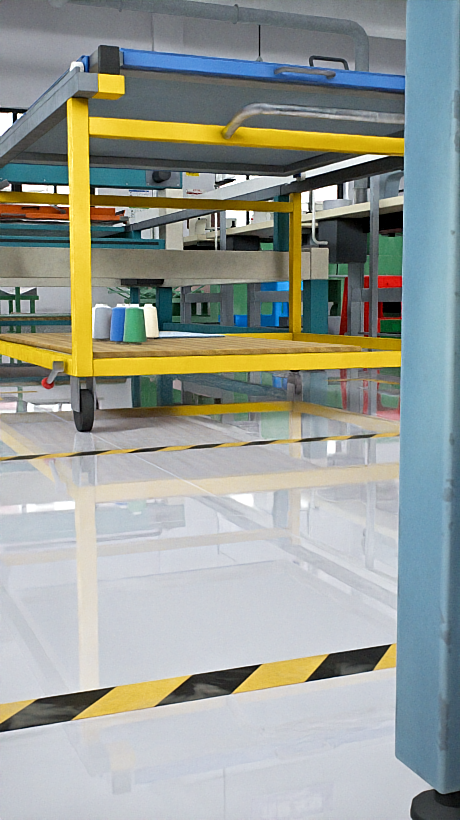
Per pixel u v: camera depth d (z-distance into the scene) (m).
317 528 1.300
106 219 6.281
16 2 11.941
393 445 2.048
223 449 2.001
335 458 1.881
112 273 3.976
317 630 0.896
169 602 0.981
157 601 0.984
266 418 2.532
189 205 3.945
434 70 0.511
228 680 0.777
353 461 1.845
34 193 3.710
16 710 0.721
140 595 1.005
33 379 3.849
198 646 0.855
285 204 4.103
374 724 0.696
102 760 0.643
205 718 0.707
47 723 0.699
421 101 0.524
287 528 1.300
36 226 6.134
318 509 1.419
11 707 0.726
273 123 3.002
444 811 0.557
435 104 0.512
